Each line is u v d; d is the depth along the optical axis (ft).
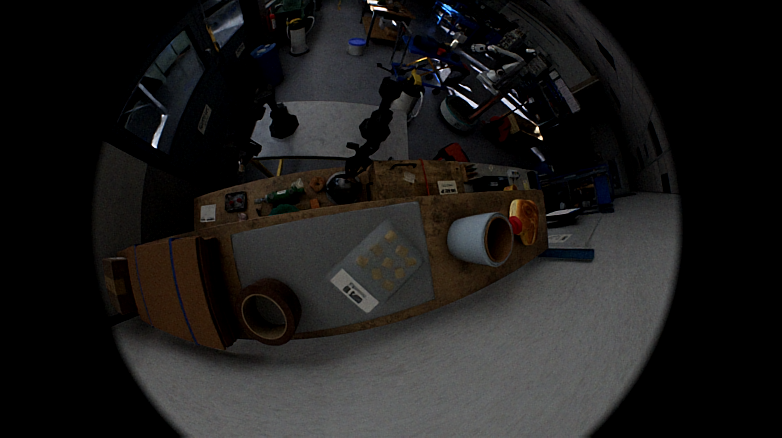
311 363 0.723
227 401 0.227
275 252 0.794
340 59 6.070
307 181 2.756
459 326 0.950
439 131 7.050
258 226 0.777
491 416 0.241
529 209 1.140
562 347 0.363
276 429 0.206
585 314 0.431
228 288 0.684
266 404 0.329
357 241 0.917
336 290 0.866
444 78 7.191
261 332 0.615
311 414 0.348
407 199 1.010
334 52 6.011
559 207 5.114
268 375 0.541
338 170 2.912
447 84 7.698
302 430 0.246
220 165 3.611
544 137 11.199
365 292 0.898
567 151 14.256
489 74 4.081
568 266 1.088
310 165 5.500
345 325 0.858
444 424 0.280
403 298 0.959
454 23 7.233
